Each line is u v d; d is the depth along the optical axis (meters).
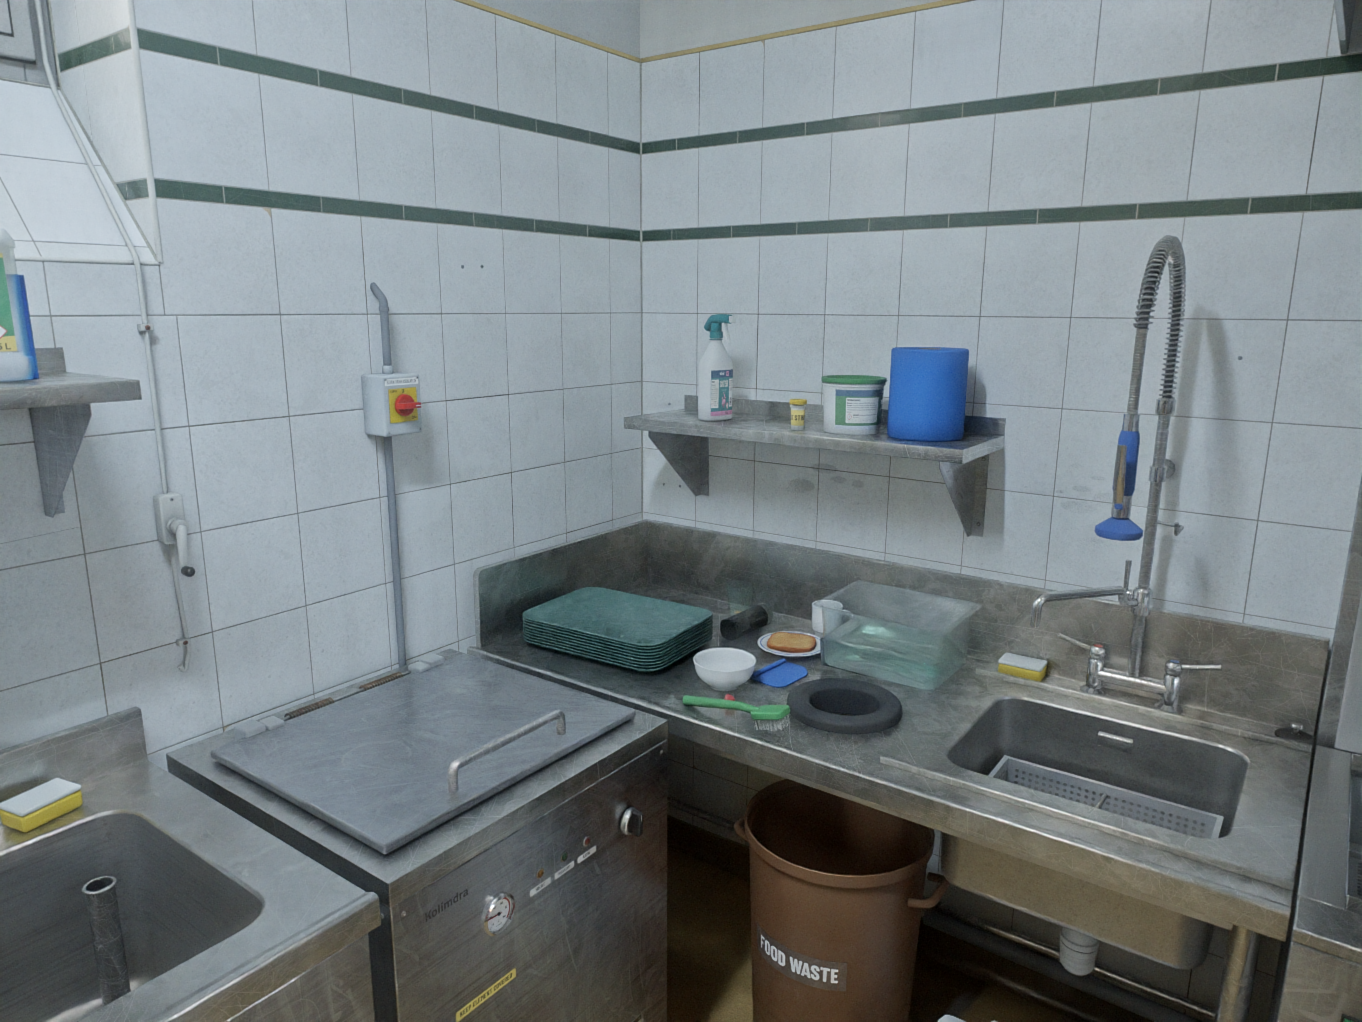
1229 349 1.853
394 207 1.986
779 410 2.486
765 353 2.485
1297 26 1.700
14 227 1.477
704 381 2.355
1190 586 1.971
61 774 1.563
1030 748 2.023
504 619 2.337
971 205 2.100
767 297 2.452
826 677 2.115
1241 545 1.901
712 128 2.460
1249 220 1.795
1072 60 1.927
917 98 2.129
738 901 2.713
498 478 2.337
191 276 1.664
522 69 2.221
